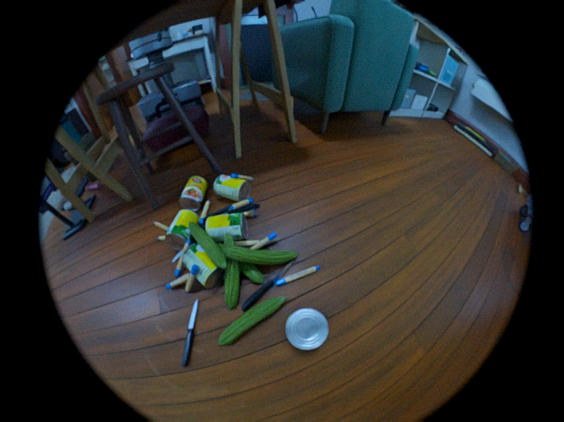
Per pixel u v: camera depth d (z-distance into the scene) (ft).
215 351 0.954
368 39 1.312
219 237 1.356
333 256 1.411
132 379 0.674
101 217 1.704
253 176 2.024
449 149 2.828
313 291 1.241
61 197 2.140
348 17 1.116
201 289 1.238
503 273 1.069
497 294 0.948
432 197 1.833
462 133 3.777
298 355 0.957
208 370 0.859
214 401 0.712
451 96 3.654
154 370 0.780
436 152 2.629
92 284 1.123
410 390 0.675
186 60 4.349
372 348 0.944
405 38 1.306
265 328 1.078
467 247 1.362
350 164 2.171
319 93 2.015
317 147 2.416
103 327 0.887
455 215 1.649
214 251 1.148
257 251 1.219
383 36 1.285
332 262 1.379
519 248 1.211
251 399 0.749
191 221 1.403
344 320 1.095
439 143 2.943
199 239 1.221
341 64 1.581
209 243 1.200
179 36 3.234
